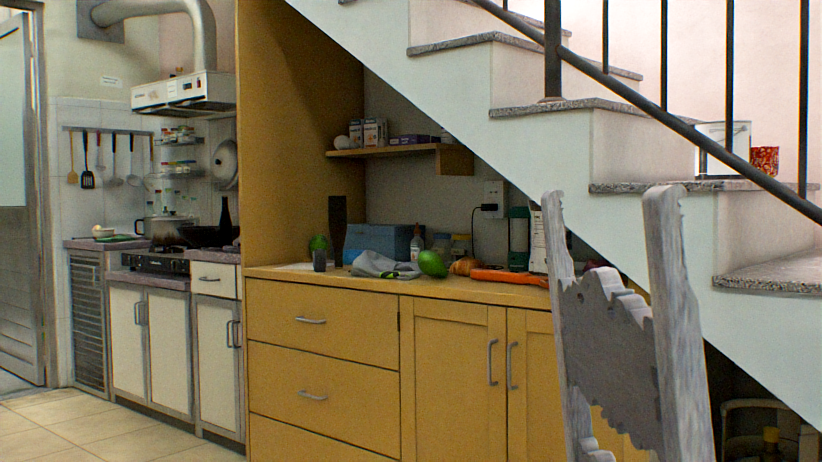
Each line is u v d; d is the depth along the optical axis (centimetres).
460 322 172.5
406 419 185.7
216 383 293.8
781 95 200.6
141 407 343.1
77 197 394.1
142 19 421.6
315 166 252.9
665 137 176.5
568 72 189.6
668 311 64.6
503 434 165.0
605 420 147.9
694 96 217.0
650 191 66.6
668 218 64.1
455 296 172.0
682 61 218.9
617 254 144.6
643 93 227.8
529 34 159.8
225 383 289.3
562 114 151.4
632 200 141.8
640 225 141.0
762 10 202.8
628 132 159.8
